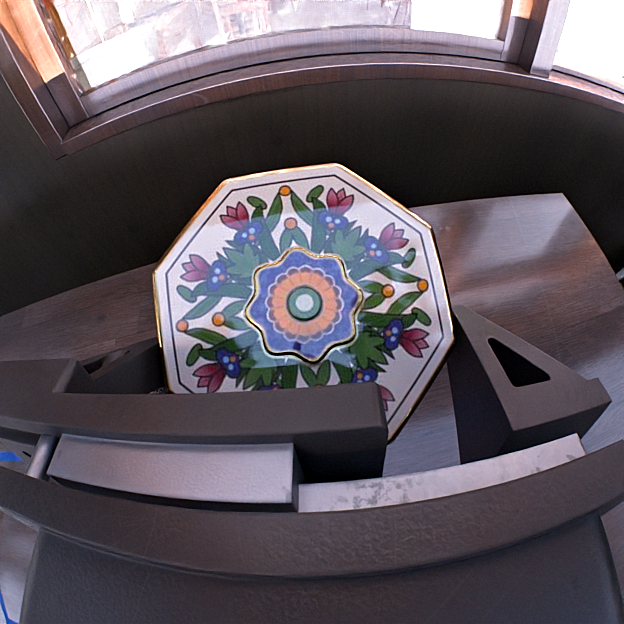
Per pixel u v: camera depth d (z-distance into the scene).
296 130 0.551
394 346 0.085
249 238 0.086
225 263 0.085
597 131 0.552
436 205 0.532
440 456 0.356
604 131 0.547
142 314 0.475
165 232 0.723
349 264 0.087
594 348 0.391
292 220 0.088
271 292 0.083
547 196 0.537
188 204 0.664
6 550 0.287
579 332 0.406
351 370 0.084
